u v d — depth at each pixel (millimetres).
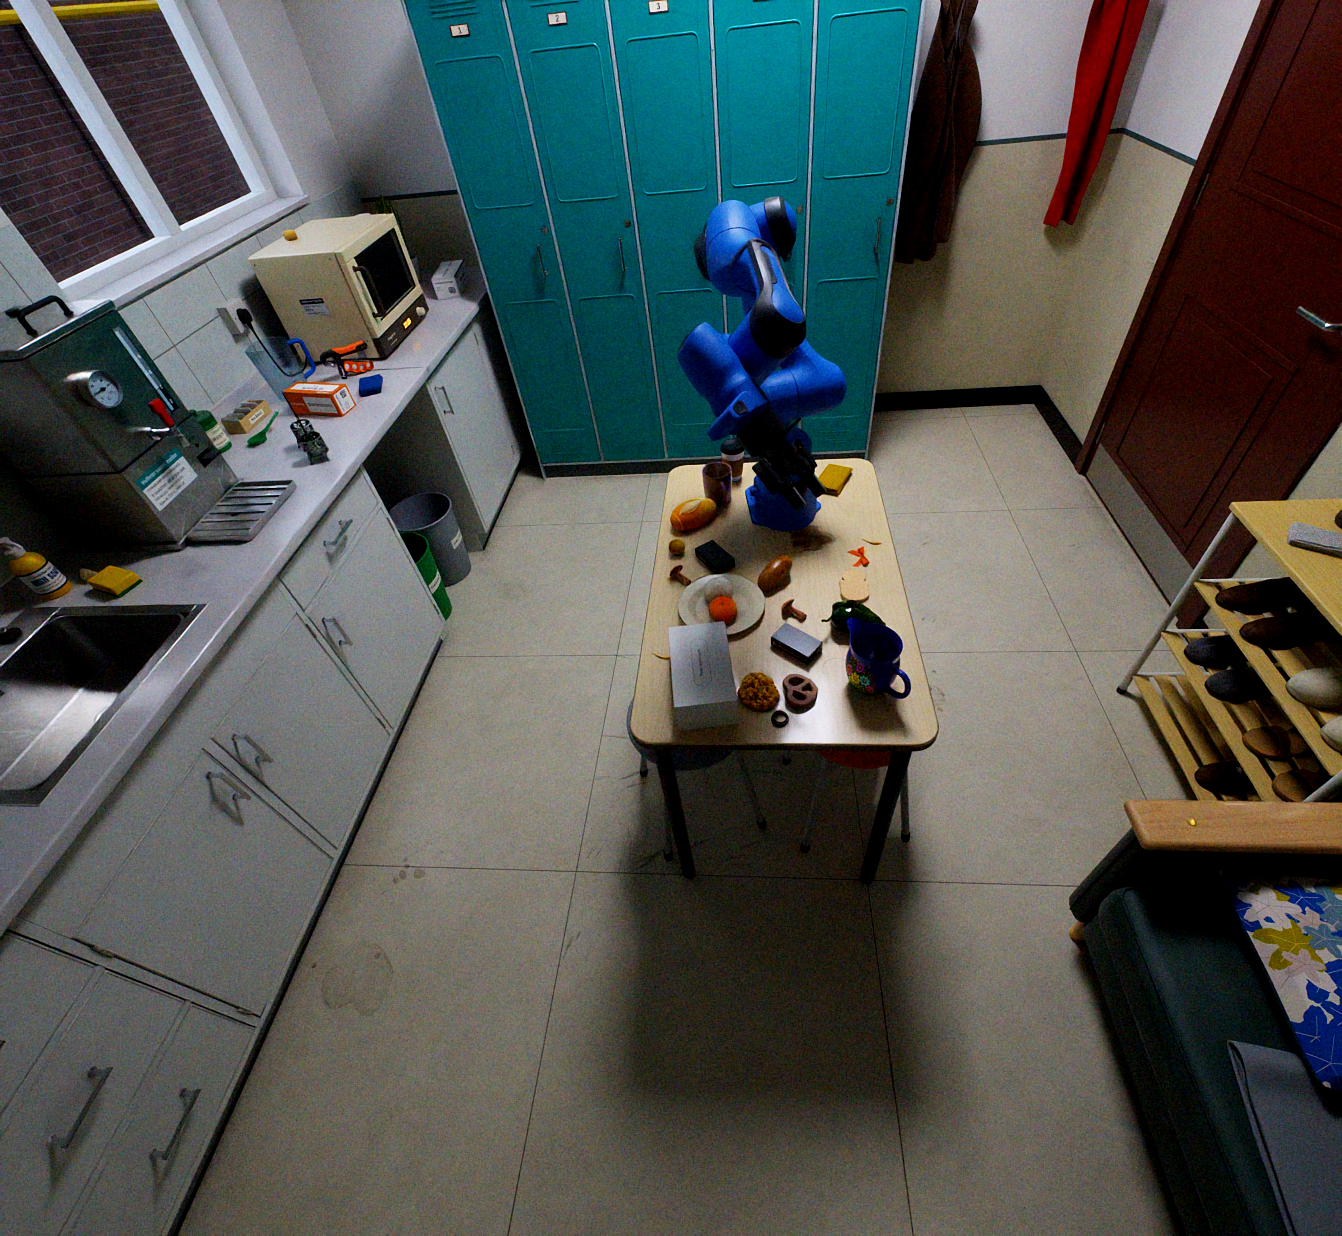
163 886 1255
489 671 2347
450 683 2323
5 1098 989
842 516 1626
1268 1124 962
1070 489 2791
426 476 2580
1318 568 1357
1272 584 1575
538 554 2804
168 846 1267
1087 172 2548
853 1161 1311
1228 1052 1042
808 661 1287
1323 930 1065
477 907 1745
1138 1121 1315
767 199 1273
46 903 1050
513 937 1681
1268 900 1121
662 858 1795
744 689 1248
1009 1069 1394
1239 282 1914
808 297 2516
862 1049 1443
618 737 2093
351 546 1854
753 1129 1361
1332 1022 989
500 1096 1442
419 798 1999
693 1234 1257
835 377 1376
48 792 1096
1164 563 2287
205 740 1356
